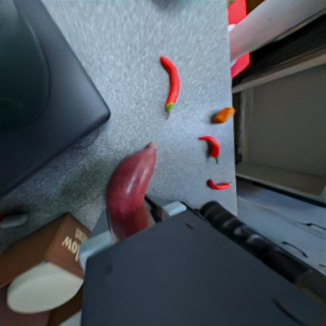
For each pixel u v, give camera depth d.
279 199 1.023
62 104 0.091
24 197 0.143
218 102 0.173
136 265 0.054
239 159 1.654
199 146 0.194
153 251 0.060
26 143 0.094
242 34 0.265
